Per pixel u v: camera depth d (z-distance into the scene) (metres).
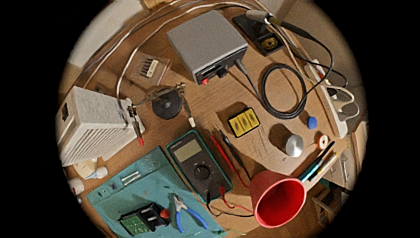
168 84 0.285
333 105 0.256
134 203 0.273
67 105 0.108
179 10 0.293
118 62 0.288
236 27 0.290
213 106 0.283
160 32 0.290
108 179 0.278
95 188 0.276
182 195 0.274
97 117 0.142
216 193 0.251
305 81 0.285
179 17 0.292
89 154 0.192
